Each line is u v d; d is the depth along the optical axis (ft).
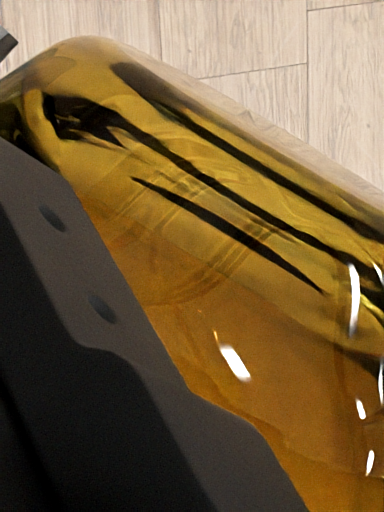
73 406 0.242
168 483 0.222
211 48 4.406
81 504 0.232
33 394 0.249
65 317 0.256
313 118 4.617
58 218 0.300
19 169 0.305
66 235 0.294
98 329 0.265
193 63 4.412
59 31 4.243
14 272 0.266
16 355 0.256
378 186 4.806
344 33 4.509
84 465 0.235
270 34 4.439
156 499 0.222
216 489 0.222
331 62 4.543
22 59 4.250
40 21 4.212
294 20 4.440
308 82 4.553
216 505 0.216
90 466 0.234
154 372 0.271
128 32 4.306
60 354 0.249
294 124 4.608
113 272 0.300
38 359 0.252
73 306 0.264
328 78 4.566
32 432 0.246
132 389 0.235
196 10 4.334
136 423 0.231
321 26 4.475
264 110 4.555
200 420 0.242
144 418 0.231
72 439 0.239
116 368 0.239
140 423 0.231
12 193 0.288
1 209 0.276
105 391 0.239
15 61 4.247
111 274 0.298
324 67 4.544
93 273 0.289
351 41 4.529
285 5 4.408
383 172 4.786
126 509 0.225
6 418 0.253
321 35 4.490
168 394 0.240
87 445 0.236
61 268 0.275
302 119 4.608
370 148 4.729
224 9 4.358
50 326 0.254
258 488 0.238
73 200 0.319
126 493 0.227
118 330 0.273
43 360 0.251
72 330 0.253
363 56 4.565
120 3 4.257
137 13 4.286
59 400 0.245
